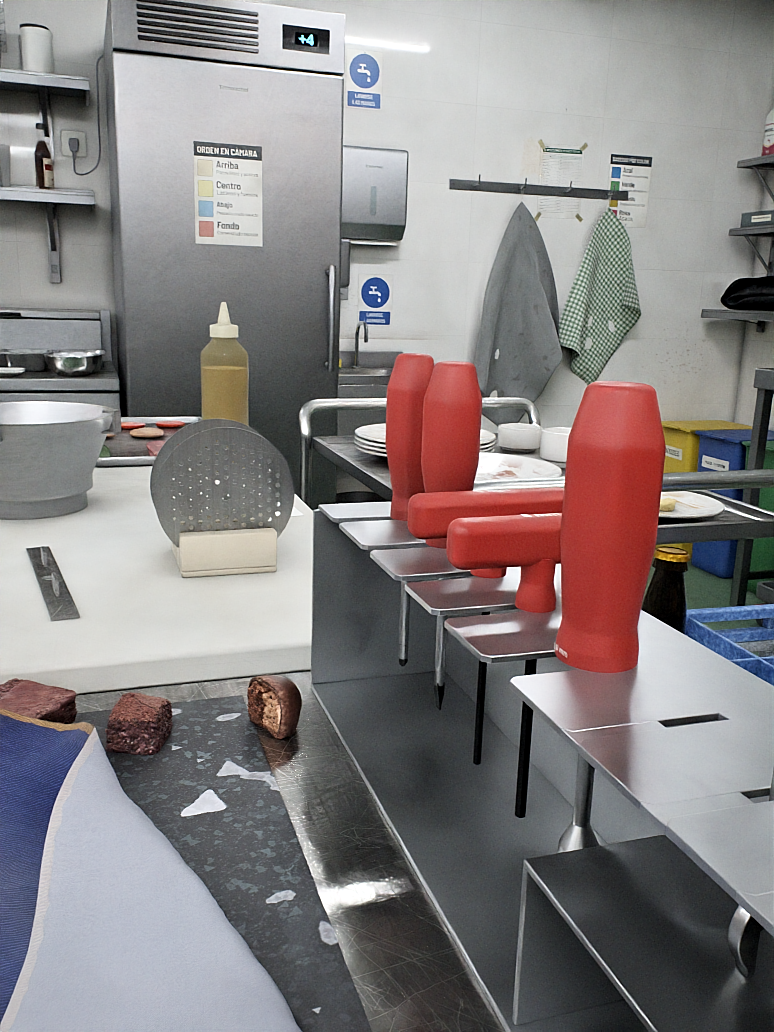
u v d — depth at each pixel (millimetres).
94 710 567
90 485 1077
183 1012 318
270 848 430
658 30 3864
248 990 324
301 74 2778
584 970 332
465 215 3791
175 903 366
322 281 2946
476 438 473
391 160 3514
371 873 416
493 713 559
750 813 242
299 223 2880
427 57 3592
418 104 3624
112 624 712
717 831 234
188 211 2769
